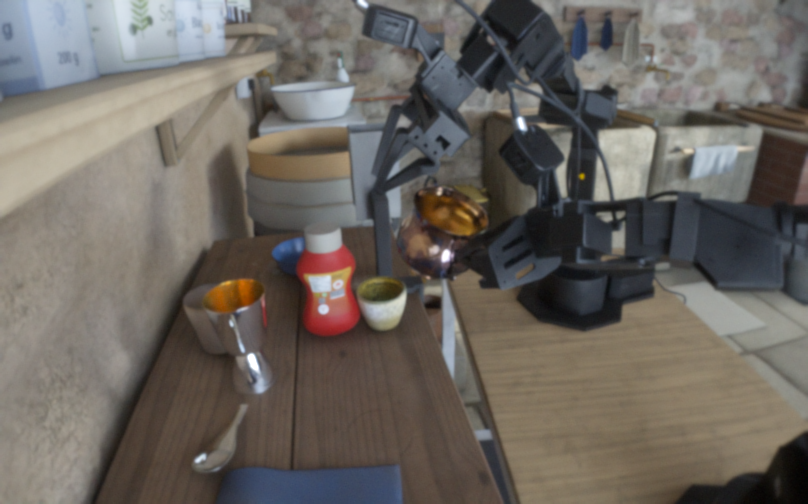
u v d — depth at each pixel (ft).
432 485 1.561
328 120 6.299
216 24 2.076
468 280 3.392
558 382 2.368
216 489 1.562
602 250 1.278
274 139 4.786
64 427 1.525
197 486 1.572
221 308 2.004
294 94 6.038
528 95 8.528
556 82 1.710
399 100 8.252
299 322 2.526
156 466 1.649
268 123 6.292
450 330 3.951
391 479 1.572
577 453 1.949
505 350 2.631
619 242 7.878
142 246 2.408
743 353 6.081
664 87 8.937
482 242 1.517
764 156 7.579
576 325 2.772
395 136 1.400
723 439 1.934
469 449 1.696
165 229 2.788
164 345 2.357
